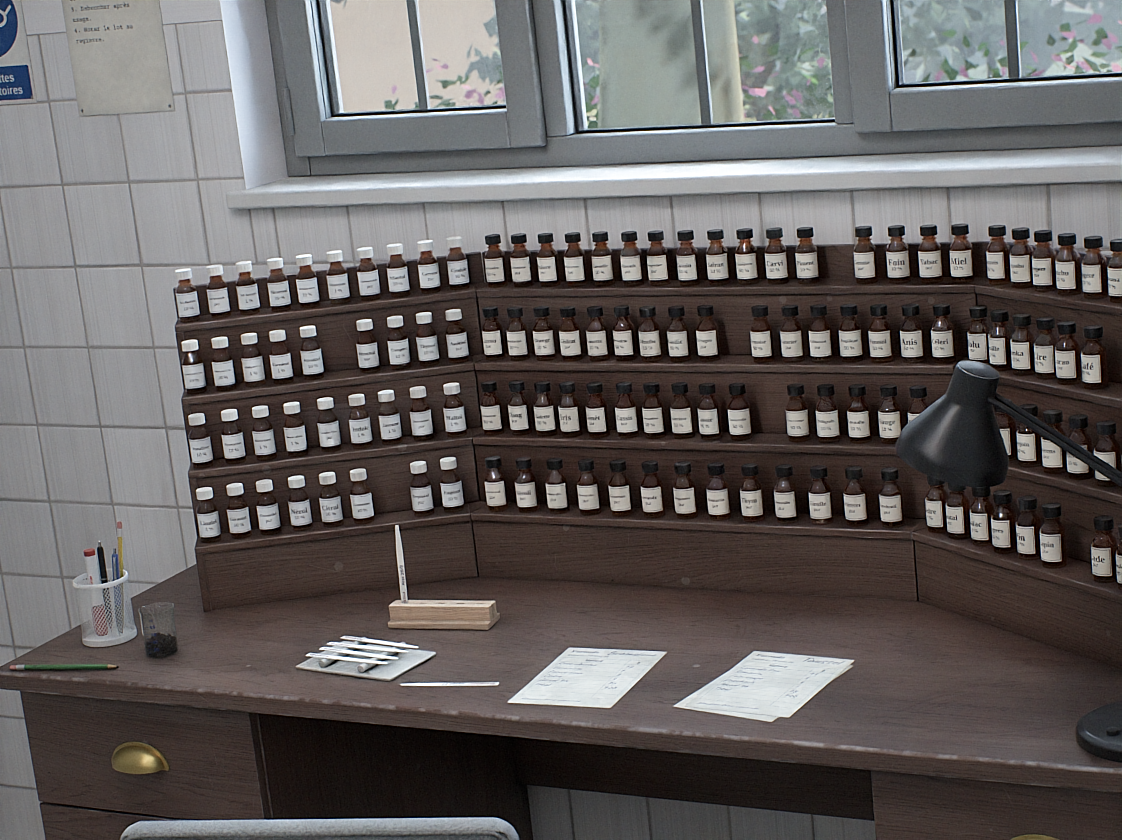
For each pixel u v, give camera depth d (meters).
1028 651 3.025
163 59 3.951
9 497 4.382
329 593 3.583
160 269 4.076
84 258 4.148
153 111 3.990
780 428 3.431
